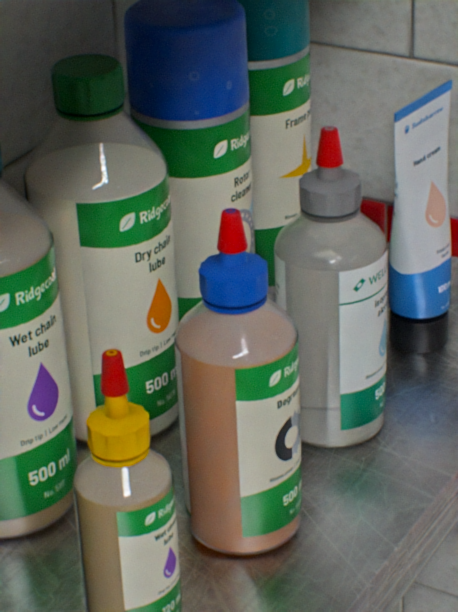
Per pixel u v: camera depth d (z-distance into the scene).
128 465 0.662
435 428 0.849
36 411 0.751
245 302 0.707
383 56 1.011
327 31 1.021
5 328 0.722
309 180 0.785
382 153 1.041
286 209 0.961
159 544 0.677
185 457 0.752
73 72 0.769
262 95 0.921
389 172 1.045
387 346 0.924
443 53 0.986
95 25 0.923
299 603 0.731
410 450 0.832
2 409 0.741
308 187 0.781
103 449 0.658
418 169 0.866
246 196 0.881
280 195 0.954
